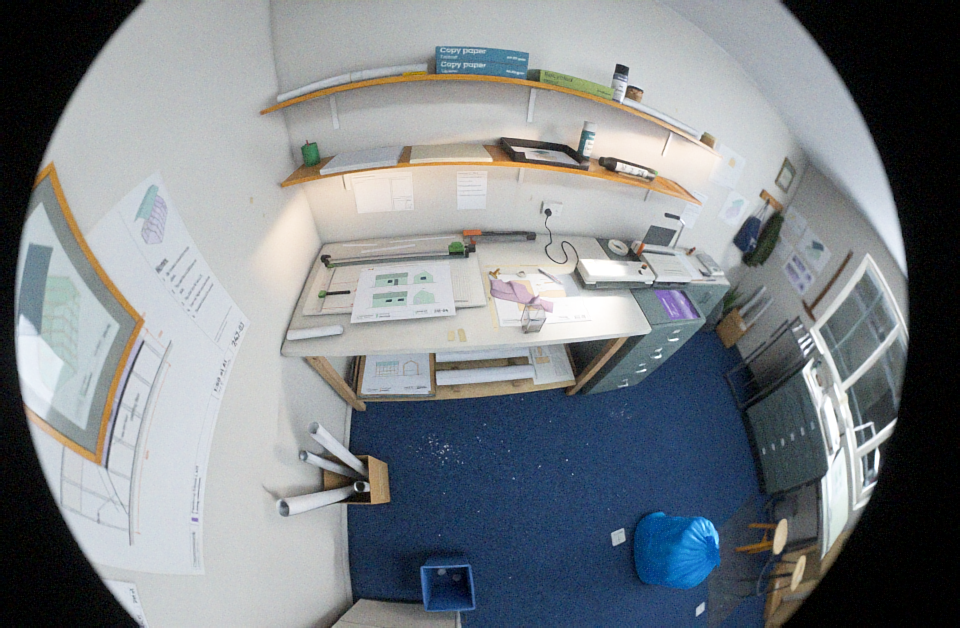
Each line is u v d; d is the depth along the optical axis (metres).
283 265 0.927
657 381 1.764
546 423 1.597
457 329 0.973
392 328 0.968
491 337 0.956
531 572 0.966
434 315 0.986
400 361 1.601
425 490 1.313
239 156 0.542
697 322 1.036
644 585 0.742
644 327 1.001
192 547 0.190
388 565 0.982
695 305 1.111
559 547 1.059
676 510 1.066
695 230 1.375
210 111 0.337
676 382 1.745
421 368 1.577
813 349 0.791
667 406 1.613
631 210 1.282
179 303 0.385
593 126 0.817
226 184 0.517
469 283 1.101
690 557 0.524
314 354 0.901
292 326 0.954
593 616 0.674
